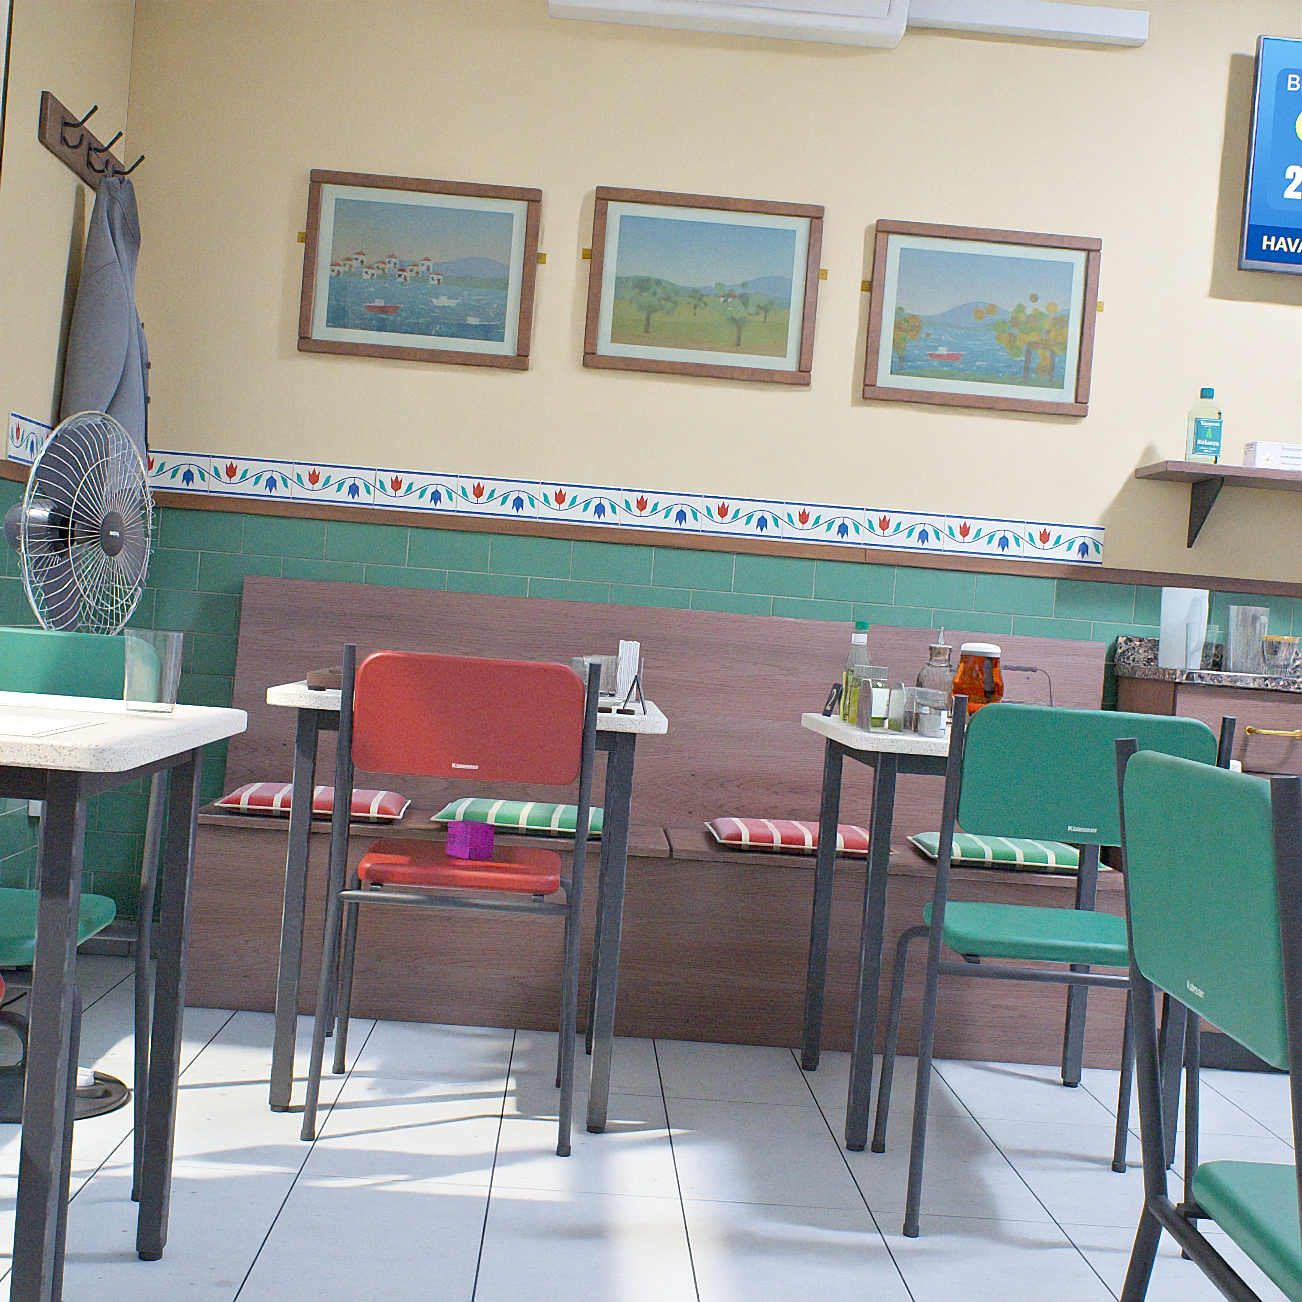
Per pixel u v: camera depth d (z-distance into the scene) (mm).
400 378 4311
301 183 4292
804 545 4349
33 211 3635
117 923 4305
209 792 4312
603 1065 3130
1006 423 4372
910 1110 3456
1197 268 4383
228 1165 2804
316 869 3847
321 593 4255
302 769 3098
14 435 3607
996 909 3064
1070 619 4389
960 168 4355
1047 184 4364
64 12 3735
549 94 4311
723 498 4342
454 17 4299
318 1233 2534
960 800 2726
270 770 4216
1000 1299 2485
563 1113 2993
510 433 4324
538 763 2990
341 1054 3392
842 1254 2616
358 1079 3368
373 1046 3628
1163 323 4382
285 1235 2516
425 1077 3420
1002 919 2954
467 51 4301
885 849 3137
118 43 4151
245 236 4289
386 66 4294
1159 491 4390
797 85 4335
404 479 4310
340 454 4309
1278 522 4404
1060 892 3913
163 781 2572
